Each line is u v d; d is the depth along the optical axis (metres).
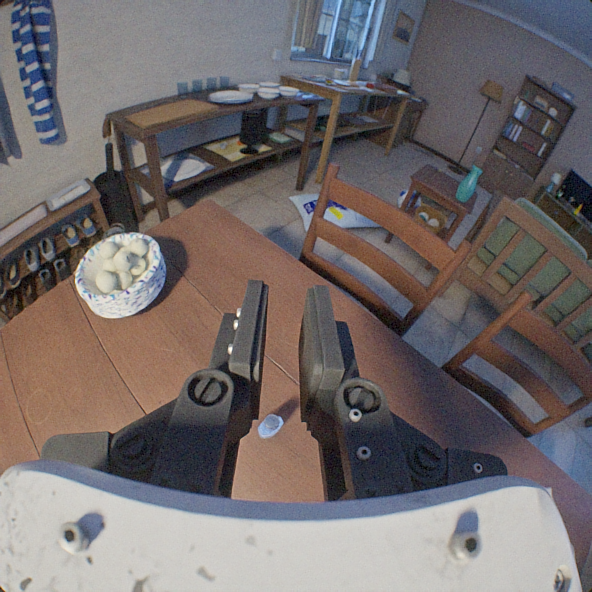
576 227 2.387
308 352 0.077
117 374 0.376
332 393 0.065
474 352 0.568
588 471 0.899
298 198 1.996
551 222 0.954
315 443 0.366
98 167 1.245
